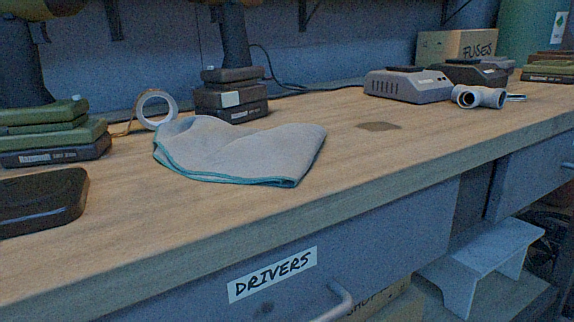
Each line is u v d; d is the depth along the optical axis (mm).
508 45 1280
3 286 205
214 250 258
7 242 251
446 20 1192
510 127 476
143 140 495
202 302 283
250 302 313
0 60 376
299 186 322
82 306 217
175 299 267
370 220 372
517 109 575
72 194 292
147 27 716
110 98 720
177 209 289
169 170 376
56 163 416
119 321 247
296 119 574
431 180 391
